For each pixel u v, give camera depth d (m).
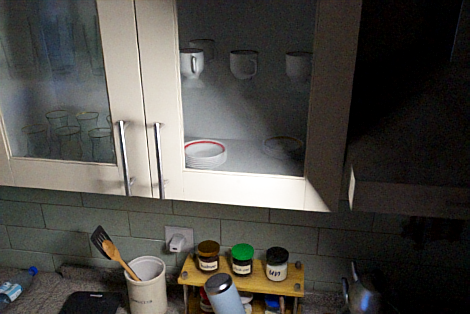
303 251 1.355
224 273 1.192
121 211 1.401
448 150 0.713
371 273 1.148
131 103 0.868
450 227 1.235
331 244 1.327
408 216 1.246
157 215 1.385
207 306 1.329
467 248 1.259
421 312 1.354
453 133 0.731
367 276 1.137
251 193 0.912
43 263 1.554
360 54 1.079
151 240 1.432
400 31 1.042
